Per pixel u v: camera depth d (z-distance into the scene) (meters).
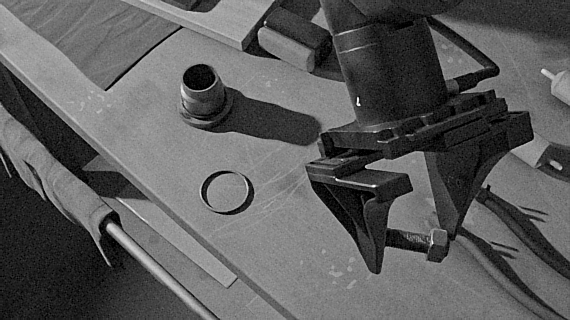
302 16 0.850
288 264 0.690
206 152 0.757
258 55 0.821
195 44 0.833
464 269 0.681
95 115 0.786
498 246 0.692
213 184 0.737
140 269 1.662
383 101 0.412
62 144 1.323
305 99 0.788
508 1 0.857
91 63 0.823
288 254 0.695
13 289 1.641
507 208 0.713
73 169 1.395
